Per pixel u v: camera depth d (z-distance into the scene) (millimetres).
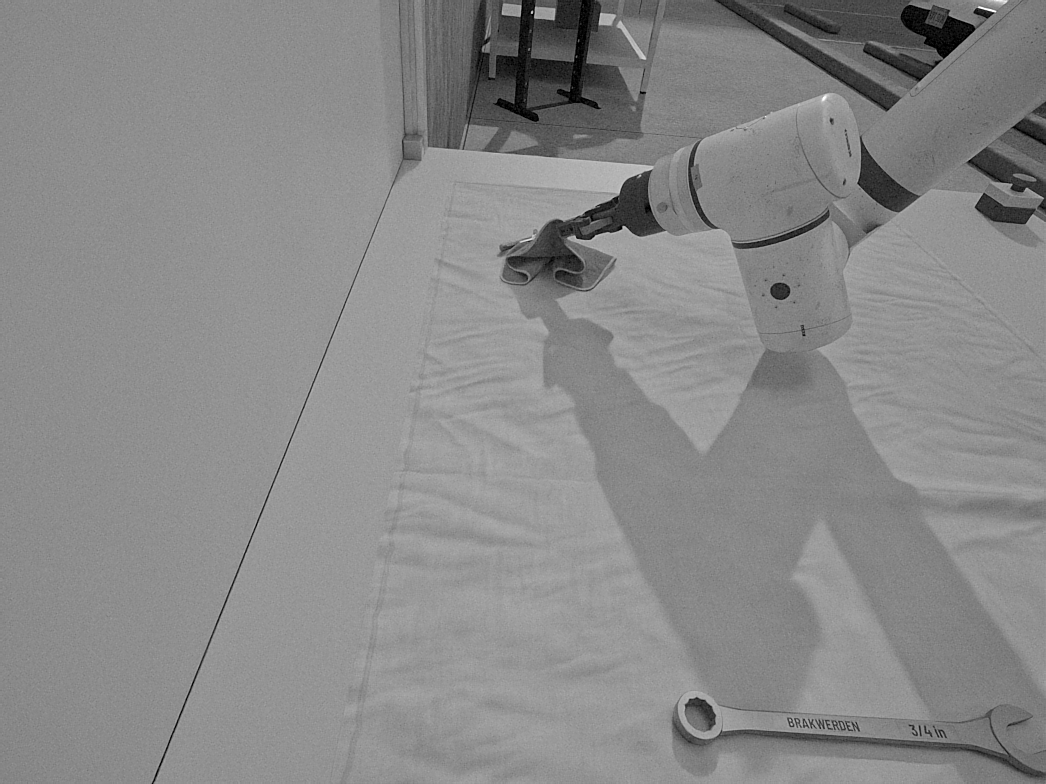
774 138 552
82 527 278
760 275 624
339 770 367
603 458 585
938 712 424
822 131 523
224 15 387
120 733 318
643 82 4407
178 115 339
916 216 1135
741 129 588
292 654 418
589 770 378
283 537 489
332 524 502
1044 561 535
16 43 224
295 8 515
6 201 224
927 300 885
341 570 471
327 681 406
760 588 489
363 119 794
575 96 4153
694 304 821
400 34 1030
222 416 420
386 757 374
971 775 394
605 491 554
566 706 406
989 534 553
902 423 664
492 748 383
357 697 400
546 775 374
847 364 742
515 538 506
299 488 528
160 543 347
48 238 246
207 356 392
